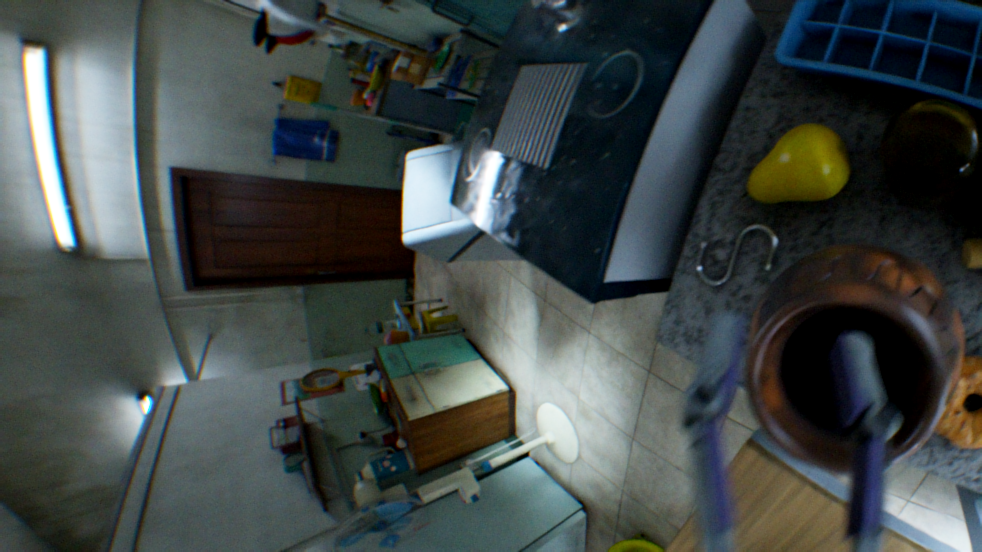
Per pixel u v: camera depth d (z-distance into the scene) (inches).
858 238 11.90
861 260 7.72
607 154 10.91
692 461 3.20
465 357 65.98
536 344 64.36
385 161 64.65
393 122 40.28
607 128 10.87
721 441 3.39
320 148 39.23
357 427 38.47
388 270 80.47
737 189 13.03
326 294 54.26
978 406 11.07
